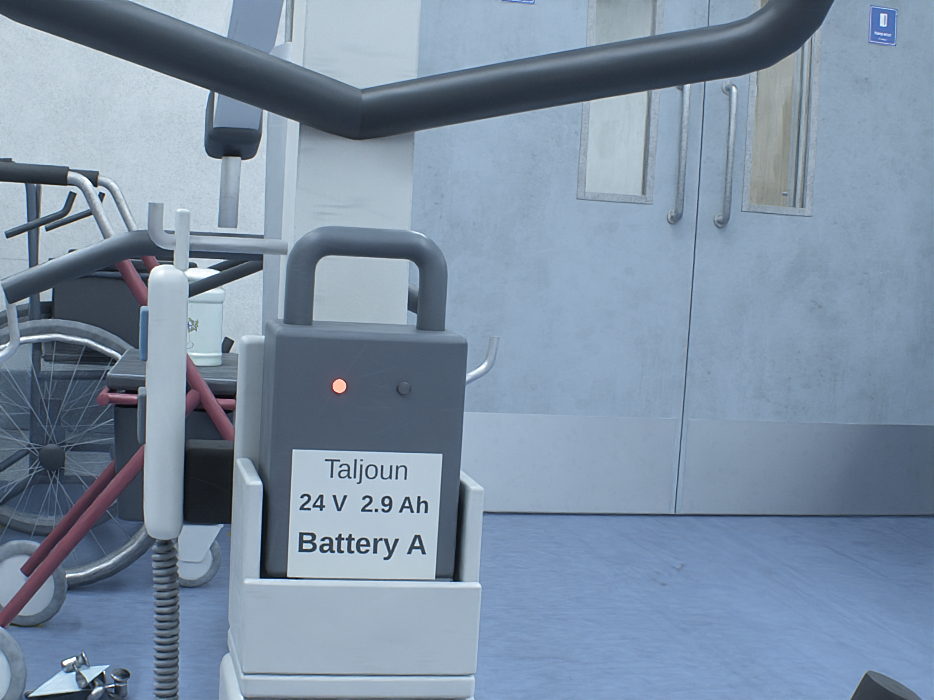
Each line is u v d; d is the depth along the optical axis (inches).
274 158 41.72
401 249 29.55
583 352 183.74
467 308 180.19
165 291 31.08
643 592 148.81
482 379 181.41
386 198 31.96
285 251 32.54
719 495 189.29
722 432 188.54
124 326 135.48
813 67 186.52
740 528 183.09
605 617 138.60
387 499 29.01
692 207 184.92
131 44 27.83
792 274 188.58
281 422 28.45
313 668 28.63
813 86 186.71
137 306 135.61
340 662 28.73
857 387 192.03
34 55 157.85
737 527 183.61
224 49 29.11
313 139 31.62
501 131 179.00
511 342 181.72
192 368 99.79
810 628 137.75
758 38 29.07
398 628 28.90
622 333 184.55
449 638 29.14
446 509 29.28
